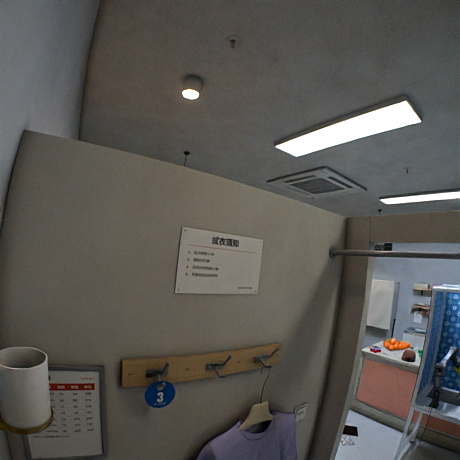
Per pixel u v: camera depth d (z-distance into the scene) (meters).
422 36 0.791
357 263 1.113
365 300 1.061
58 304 0.540
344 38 0.947
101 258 0.605
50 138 0.531
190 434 0.716
